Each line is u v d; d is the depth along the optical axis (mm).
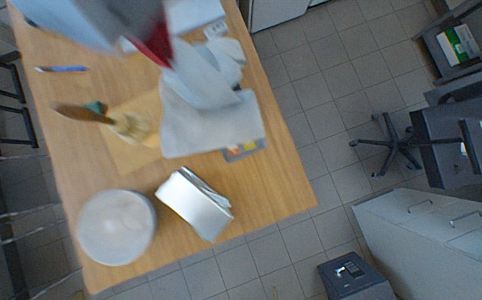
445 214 836
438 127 804
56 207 1292
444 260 719
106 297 1238
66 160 372
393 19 1409
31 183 1307
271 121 378
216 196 335
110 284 351
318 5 1422
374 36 1398
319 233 1271
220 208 290
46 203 1295
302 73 1373
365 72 1373
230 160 365
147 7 105
